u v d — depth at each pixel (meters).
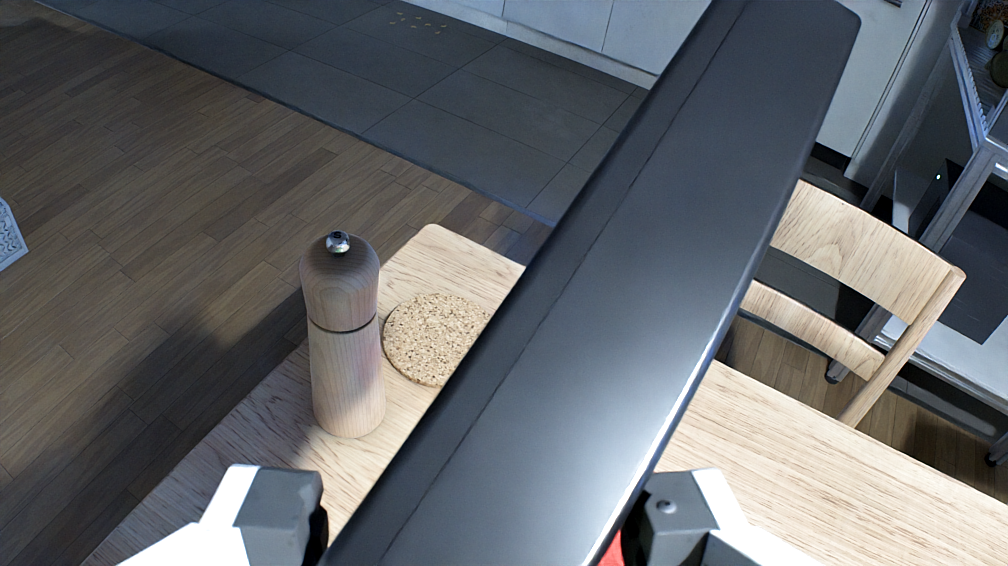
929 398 1.556
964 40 1.449
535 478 0.089
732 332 1.636
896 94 1.963
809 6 0.132
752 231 0.107
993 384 1.300
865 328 1.409
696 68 0.120
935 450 1.431
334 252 0.362
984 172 1.063
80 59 2.207
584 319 0.098
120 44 2.313
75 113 1.948
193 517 0.406
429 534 0.084
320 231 1.695
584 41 2.468
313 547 0.097
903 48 1.869
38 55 2.210
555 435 0.091
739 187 0.110
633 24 2.325
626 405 0.094
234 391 1.316
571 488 0.089
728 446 0.509
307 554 0.093
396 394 0.505
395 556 0.083
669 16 2.236
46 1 2.584
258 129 1.988
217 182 1.781
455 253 0.627
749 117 0.117
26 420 1.163
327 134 2.011
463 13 2.726
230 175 1.810
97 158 1.793
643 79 2.504
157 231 1.612
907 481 0.499
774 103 0.119
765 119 0.117
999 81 1.253
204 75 2.191
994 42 1.441
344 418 0.449
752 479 0.489
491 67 2.466
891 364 0.729
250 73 2.231
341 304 0.369
